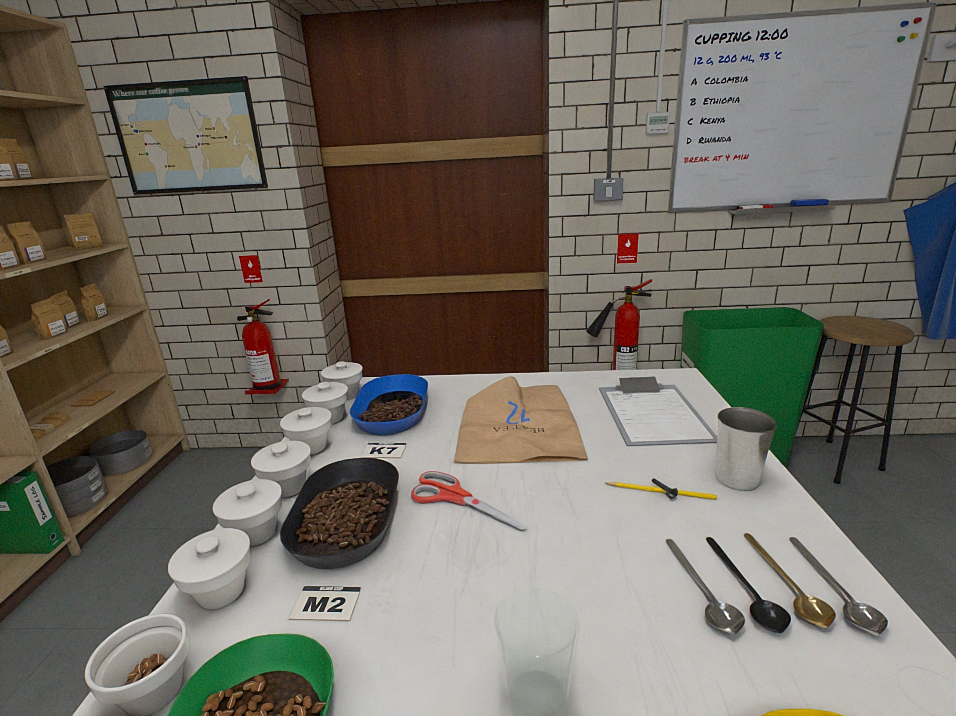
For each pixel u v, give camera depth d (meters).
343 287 2.851
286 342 2.572
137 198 2.346
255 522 0.709
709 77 2.045
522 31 2.382
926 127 2.082
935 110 2.059
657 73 2.060
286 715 0.497
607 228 2.291
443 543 0.725
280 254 2.408
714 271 2.337
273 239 2.384
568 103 2.115
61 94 2.180
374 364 3.041
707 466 0.863
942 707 0.485
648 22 1.998
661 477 0.841
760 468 0.783
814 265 2.305
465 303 2.876
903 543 1.911
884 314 2.370
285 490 0.832
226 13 2.058
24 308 2.190
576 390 1.157
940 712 0.481
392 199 2.688
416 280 2.816
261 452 0.852
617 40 2.025
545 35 2.196
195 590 0.602
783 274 2.326
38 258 2.019
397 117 2.543
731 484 0.801
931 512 2.057
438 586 0.653
